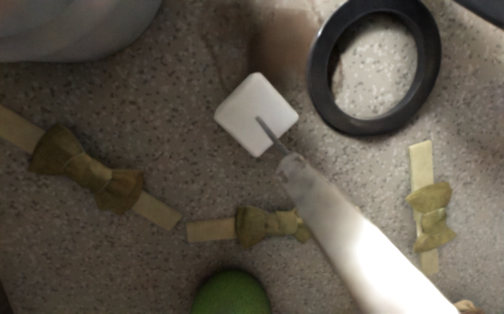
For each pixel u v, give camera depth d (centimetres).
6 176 14.6
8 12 6.8
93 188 14.4
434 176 18.3
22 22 7.4
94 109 14.0
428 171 17.7
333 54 14.6
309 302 20.9
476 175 18.7
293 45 14.1
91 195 15.6
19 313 17.7
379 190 18.1
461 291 22.8
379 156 17.2
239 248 18.2
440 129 17.1
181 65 13.8
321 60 13.8
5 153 14.1
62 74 13.2
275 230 16.8
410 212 19.1
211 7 13.0
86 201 15.6
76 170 13.9
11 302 17.4
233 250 18.2
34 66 12.9
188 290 18.9
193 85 14.2
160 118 14.6
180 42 13.4
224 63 14.0
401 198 18.6
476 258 21.7
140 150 15.0
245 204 17.1
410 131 16.8
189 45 13.5
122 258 17.3
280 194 17.2
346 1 13.0
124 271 17.7
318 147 16.4
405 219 19.3
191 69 13.9
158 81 13.9
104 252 17.0
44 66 13.0
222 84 14.3
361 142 16.7
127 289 18.2
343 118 15.1
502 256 22.0
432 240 19.2
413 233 19.8
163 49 13.4
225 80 14.3
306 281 20.1
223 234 17.3
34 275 16.9
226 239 17.8
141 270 17.8
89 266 17.2
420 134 17.0
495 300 23.9
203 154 15.6
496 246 21.5
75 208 15.7
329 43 13.6
